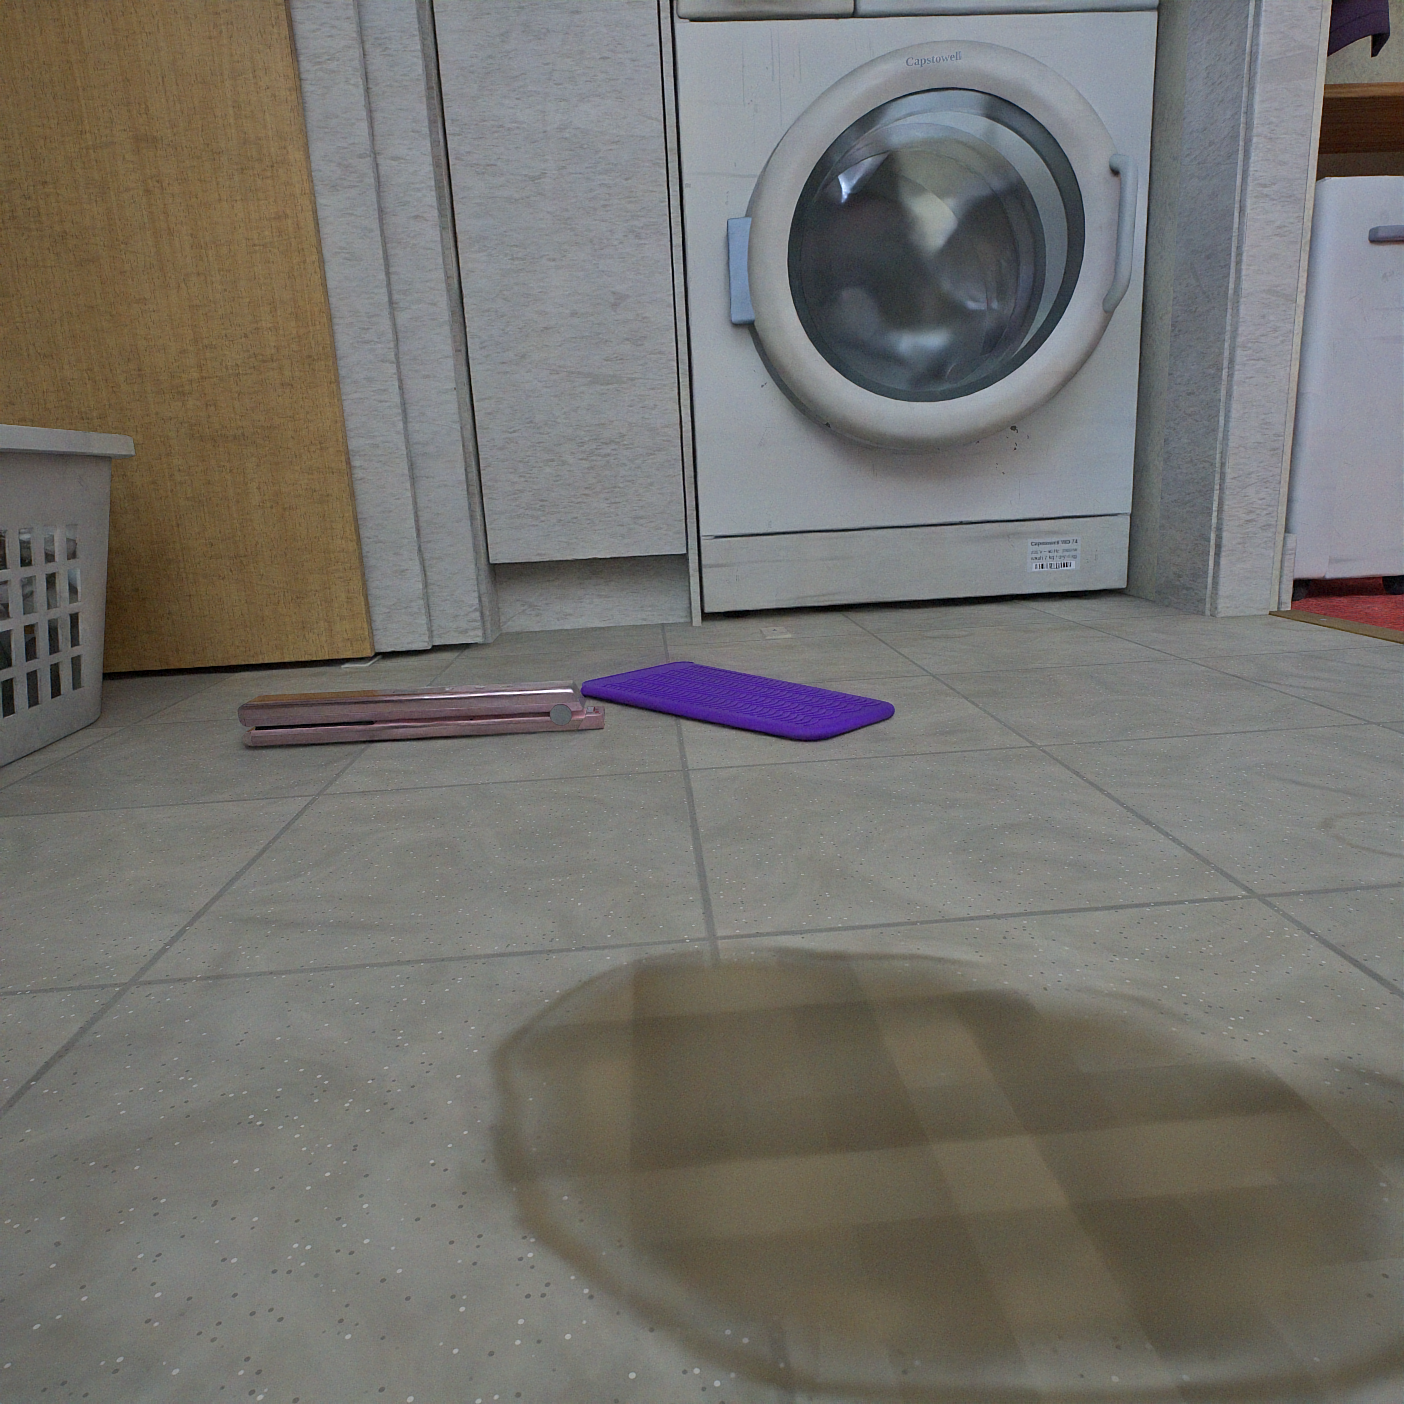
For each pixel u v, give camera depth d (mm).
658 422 1214
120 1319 242
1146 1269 240
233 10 961
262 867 531
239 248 1010
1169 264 1219
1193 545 1185
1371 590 1312
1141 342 1298
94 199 991
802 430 1261
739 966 397
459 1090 327
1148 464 1300
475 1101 321
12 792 695
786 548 1297
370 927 452
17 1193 289
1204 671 882
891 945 410
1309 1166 273
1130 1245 248
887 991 372
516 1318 237
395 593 1133
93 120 974
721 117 1169
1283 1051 326
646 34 1114
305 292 1025
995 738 705
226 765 736
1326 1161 275
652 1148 292
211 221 1003
